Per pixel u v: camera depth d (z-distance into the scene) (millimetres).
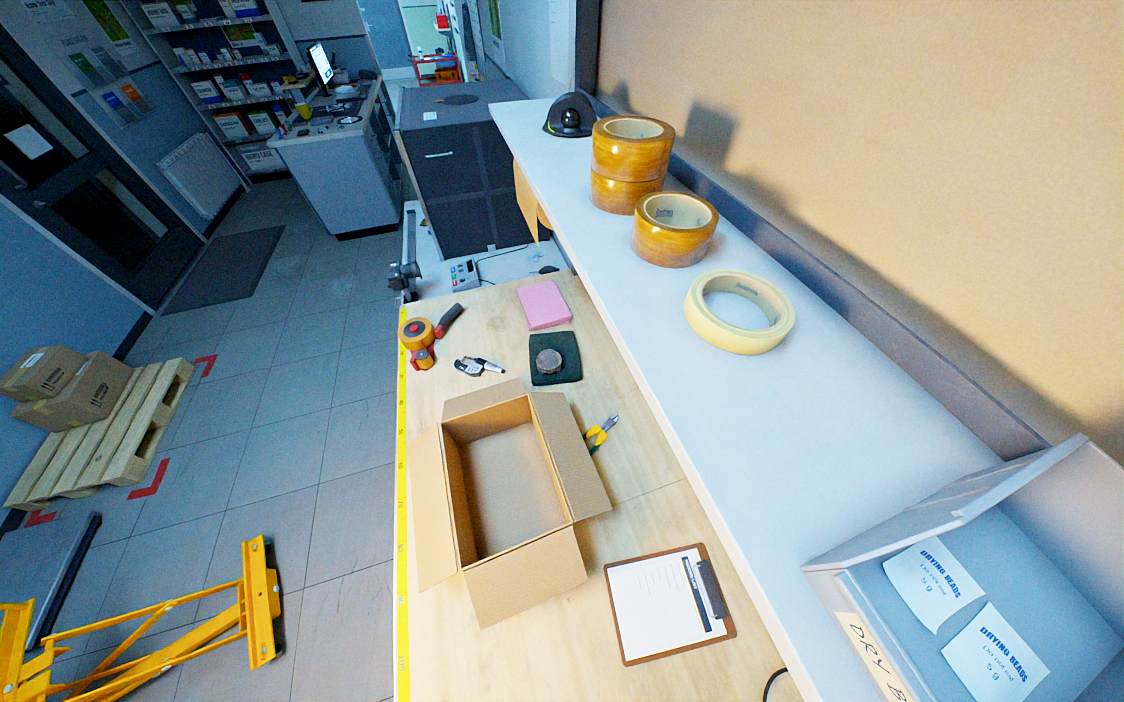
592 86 812
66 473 1489
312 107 2594
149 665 1080
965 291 263
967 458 222
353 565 1374
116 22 2480
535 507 749
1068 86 185
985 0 208
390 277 1213
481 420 784
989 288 248
